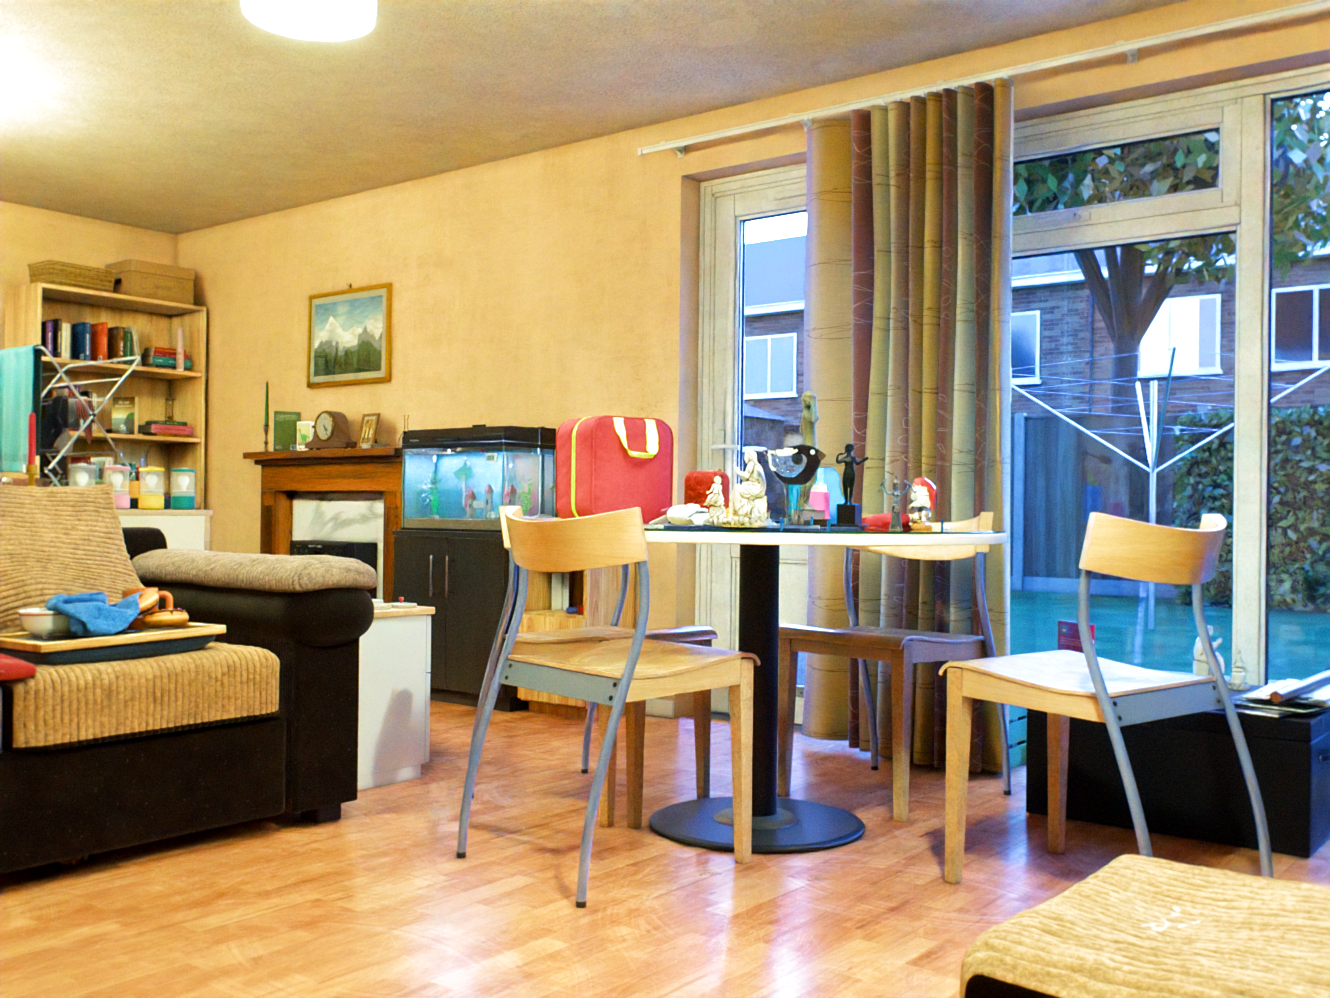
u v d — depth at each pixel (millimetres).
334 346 6115
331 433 5888
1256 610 3661
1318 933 1292
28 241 6394
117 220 6687
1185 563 2490
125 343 6455
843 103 4386
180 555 3449
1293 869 2854
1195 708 2612
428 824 3165
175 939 2307
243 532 6601
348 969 2168
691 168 4796
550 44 4077
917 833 3135
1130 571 2444
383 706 3602
